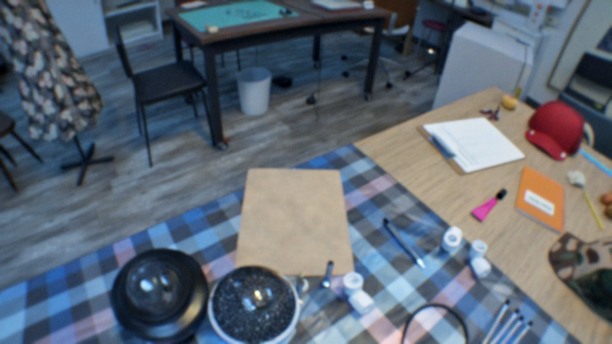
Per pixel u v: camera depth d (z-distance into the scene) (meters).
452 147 0.873
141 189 1.676
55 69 1.222
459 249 0.613
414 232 0.643
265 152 1.991
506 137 0.947
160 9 3.677
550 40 2.417
